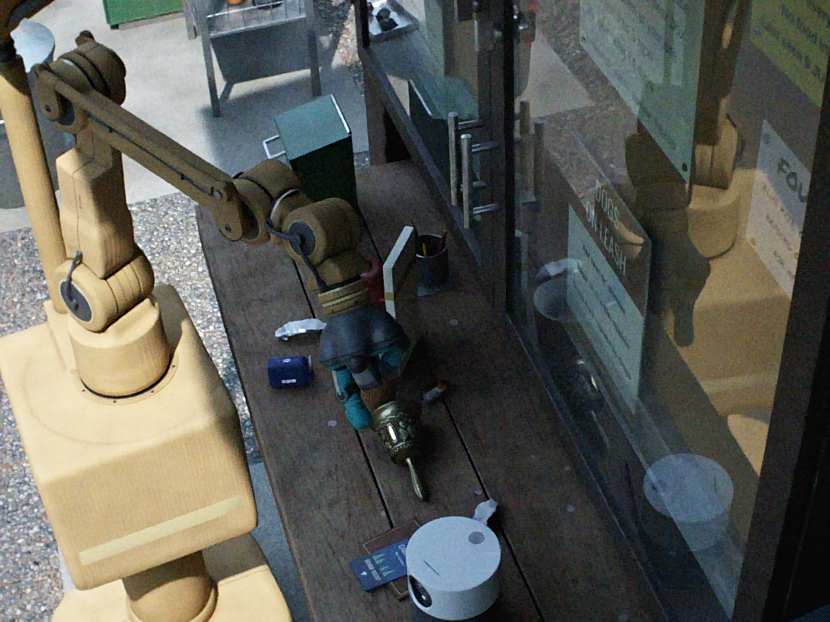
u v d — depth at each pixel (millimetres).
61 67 1744
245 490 2198
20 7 1833
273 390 2051
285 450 1957
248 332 2152
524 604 1735
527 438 1957
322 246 1587
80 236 1945
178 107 4381
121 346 2048
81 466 2015
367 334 1599
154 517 2141
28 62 3740
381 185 2437
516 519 1844
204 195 1684
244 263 2284
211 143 4211
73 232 1953
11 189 3943
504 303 1724
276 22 4182
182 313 2271
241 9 4127
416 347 2112
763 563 1092
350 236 1621
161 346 2121
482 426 1979
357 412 1665
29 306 3658
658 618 1391
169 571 2383
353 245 1636
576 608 1726
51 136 3936
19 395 2128
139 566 2193
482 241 1763
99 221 1911
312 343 2127
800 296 930
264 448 1962
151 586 2397
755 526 1093
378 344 1599
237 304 2205
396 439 1894
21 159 2059
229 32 4153
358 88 4427
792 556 1080
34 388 2143
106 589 2586
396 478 1909
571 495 1872
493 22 1495
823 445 987
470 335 2128
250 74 4516
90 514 2075
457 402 2018
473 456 1935
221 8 4267
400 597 1744
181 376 2151
